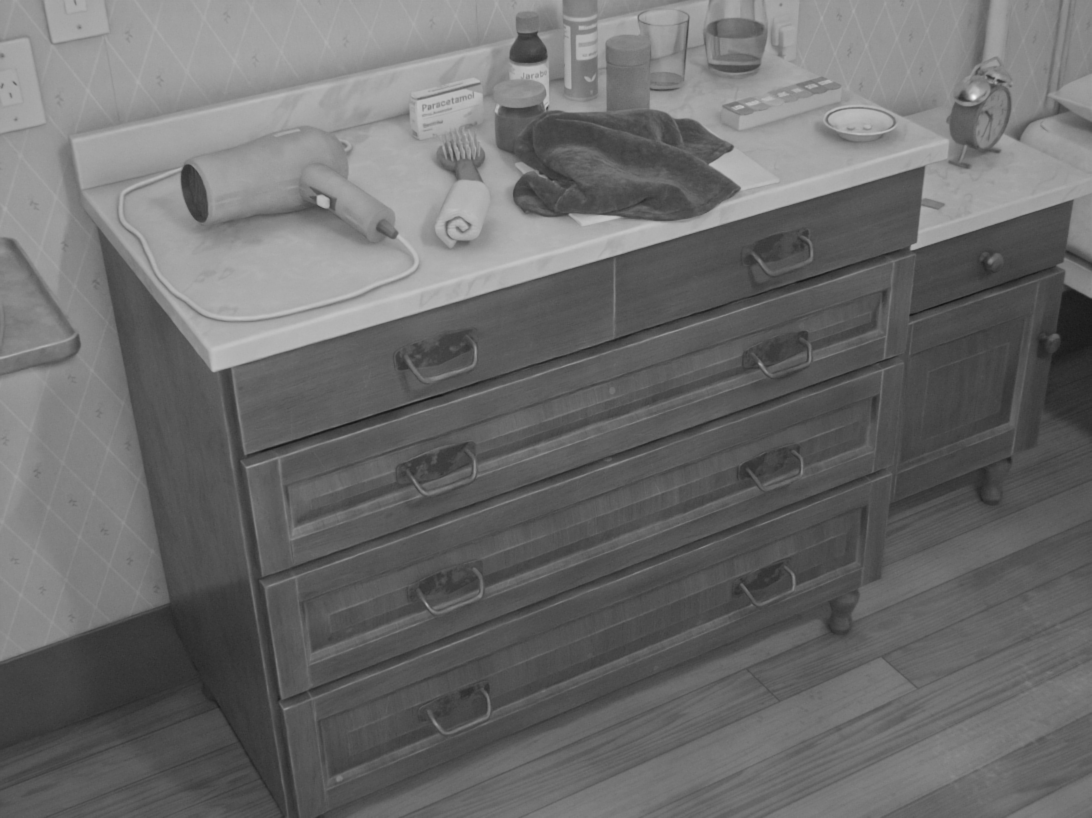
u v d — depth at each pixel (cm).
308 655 202.2
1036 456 307.0
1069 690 252.4
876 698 251.9
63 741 248.2
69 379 224.4
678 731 246.8
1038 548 283.0
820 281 218.5
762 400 222.6
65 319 181.6
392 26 224.6
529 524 212.0
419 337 188.0
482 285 187.2
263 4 213.6
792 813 232.1
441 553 206.5
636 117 207.8
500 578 213.8
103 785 240.1
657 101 229.3
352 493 193.7
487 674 220.3
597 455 211.4
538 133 203.8
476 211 189.1
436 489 195.3
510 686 223.6
